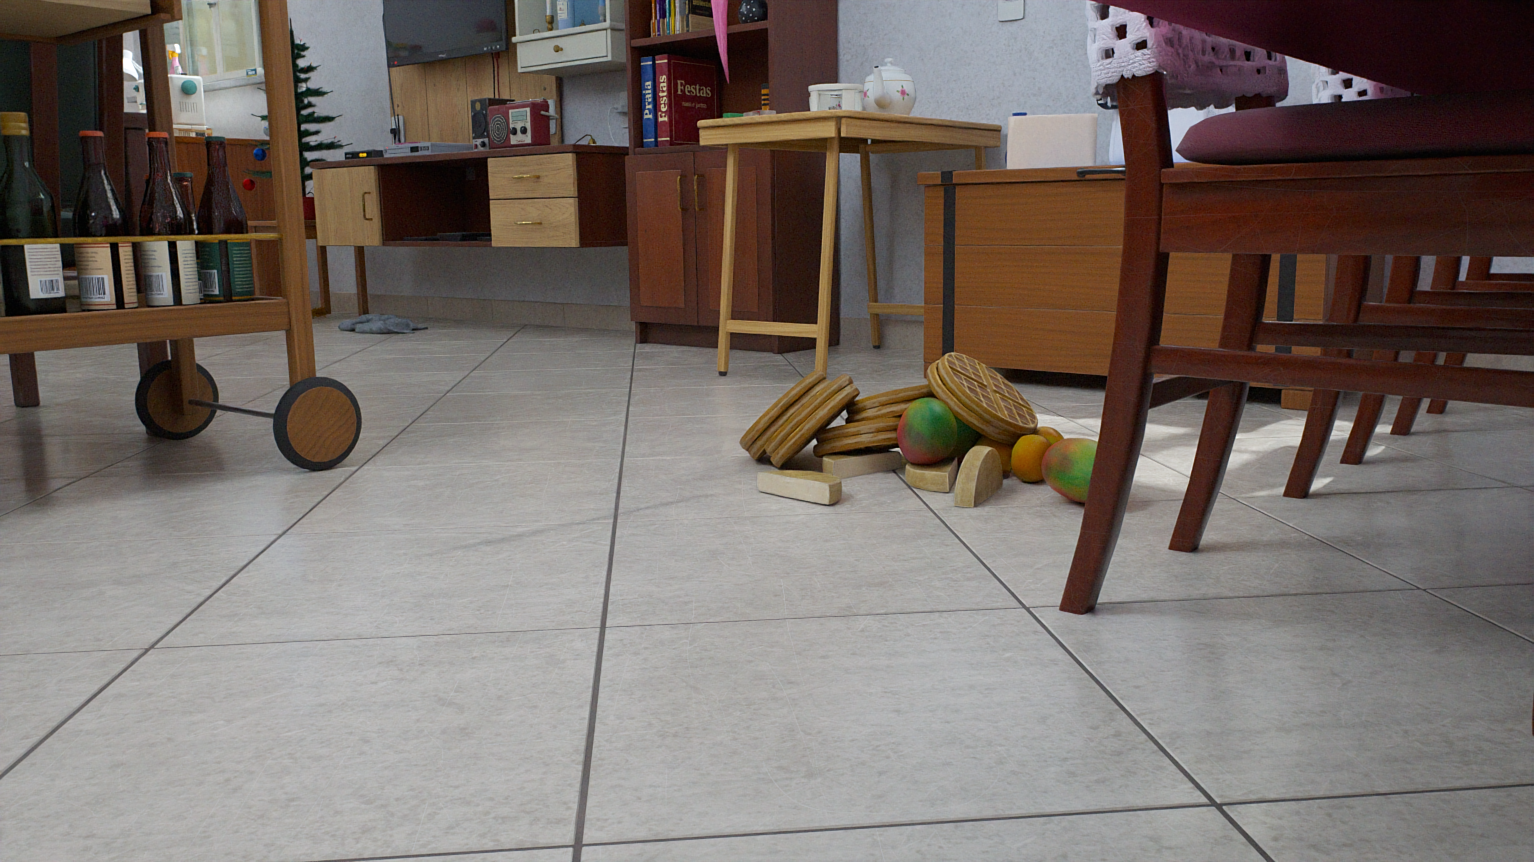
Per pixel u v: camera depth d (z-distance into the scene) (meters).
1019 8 3.207
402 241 4.484
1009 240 2.738
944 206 2.829
